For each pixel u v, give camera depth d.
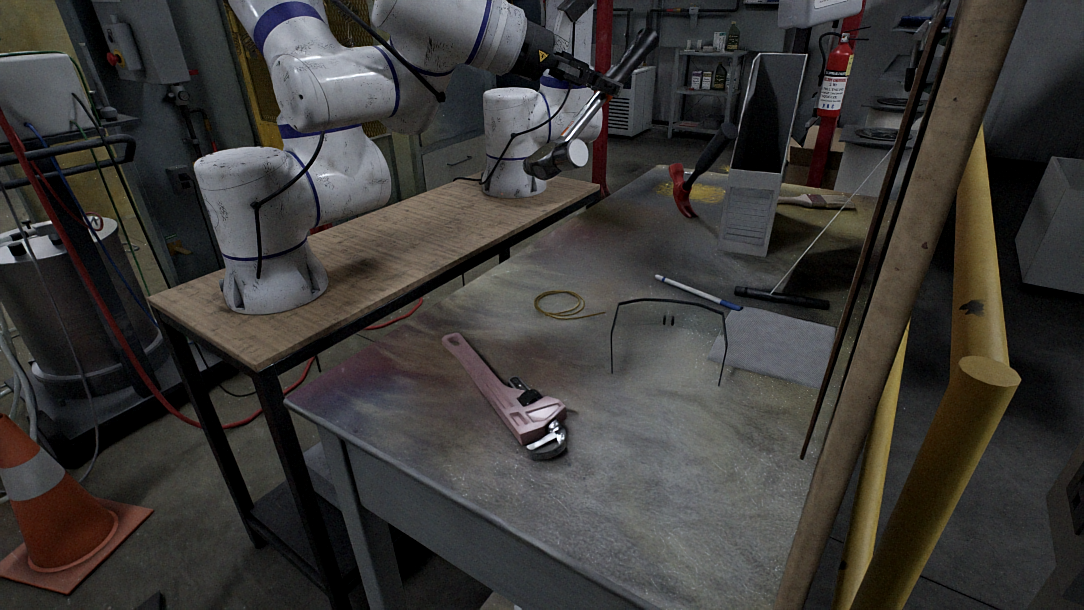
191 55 2.380
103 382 1.948
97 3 2.000
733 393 0.693
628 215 1.223
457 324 0.845
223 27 2.457
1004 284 2.769
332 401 0.693
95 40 2.098
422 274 1.220
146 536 1.582
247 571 1.482
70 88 1.555
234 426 1.954
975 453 0.468
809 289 0.919
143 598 1.421
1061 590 0.264
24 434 1.389
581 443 0.623
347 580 1.307
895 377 1.265
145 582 1.459
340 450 0.719
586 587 0.549
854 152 2.756
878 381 0.272
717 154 1.041
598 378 0.724
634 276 0.971
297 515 1.453
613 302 0.894
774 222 1.173
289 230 1.063
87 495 1.535
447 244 1.358
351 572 1.325
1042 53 4.098
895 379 1.259
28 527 1.432
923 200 0.229
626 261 1.023
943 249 3.133
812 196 1.262
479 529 0.619
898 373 1.282
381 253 1.319
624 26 5.501
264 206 1.010
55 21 3.215
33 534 1.439
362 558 0.845
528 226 1.482
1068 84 4.093
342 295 1.144
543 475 0.583
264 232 1.028
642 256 1.040
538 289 0.936
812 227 1.146
